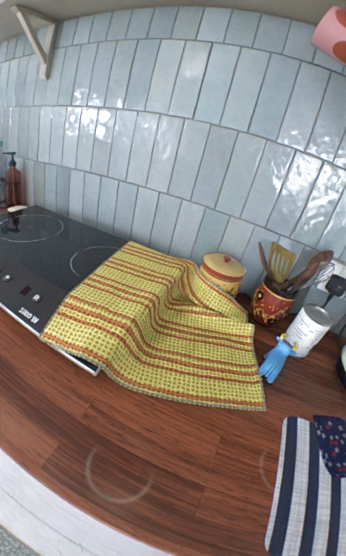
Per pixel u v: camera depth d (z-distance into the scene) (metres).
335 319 0.554
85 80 0.504
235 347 0.449
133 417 0.291
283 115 0.397
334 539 0.154
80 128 0.584
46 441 0.229
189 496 0.213
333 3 0.178
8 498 0.572
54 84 0.538
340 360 0.428
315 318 0.421
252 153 0.462
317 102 0.355
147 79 0.456
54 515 0.586
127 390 0.325
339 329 0.559
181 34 0.374
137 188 0.610
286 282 0.521
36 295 0.368
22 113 0.628
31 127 0.642
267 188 0.485
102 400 0.301
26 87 0.571
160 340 0.423
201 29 0.354
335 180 0.416
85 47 0.452
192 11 0.333
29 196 0.792
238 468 0.252
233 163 0.488
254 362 0.417
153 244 0.674
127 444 0.256
